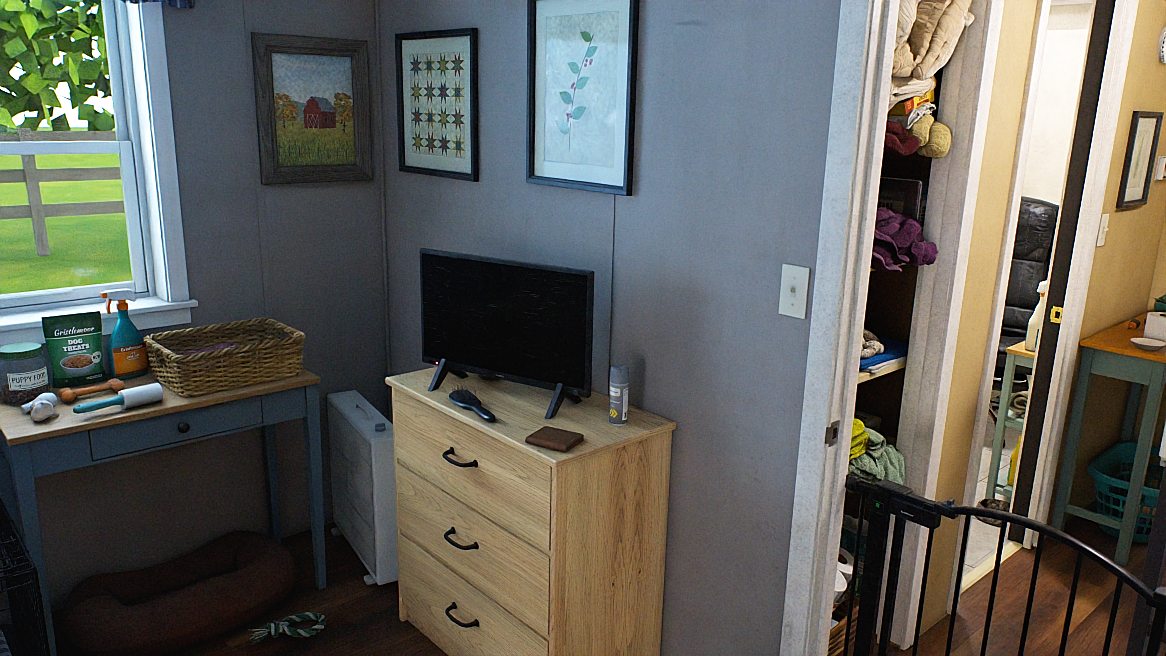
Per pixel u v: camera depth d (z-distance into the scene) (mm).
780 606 2054
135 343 2604
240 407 2545
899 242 2217
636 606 2279
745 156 1931
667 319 2189
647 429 2154
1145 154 3176
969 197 2265
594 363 2428
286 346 2628
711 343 2091
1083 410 3167
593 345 2419
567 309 2184
